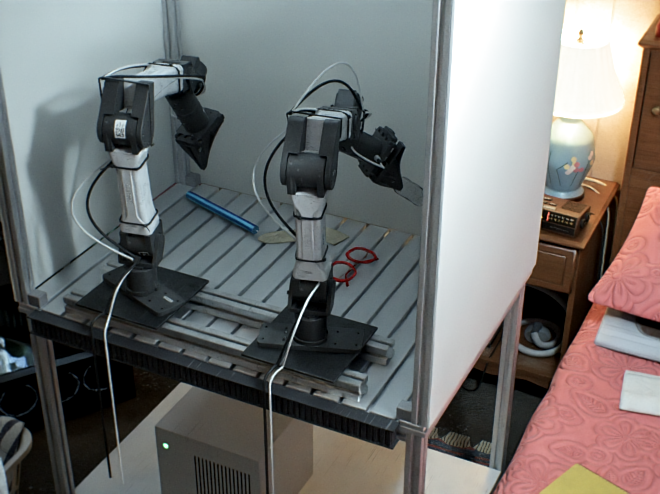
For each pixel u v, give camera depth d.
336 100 2.296
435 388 2.009
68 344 2.323
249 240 2.606
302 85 2.577
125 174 2.166
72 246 2.514
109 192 2.596
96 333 2.289
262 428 2.561
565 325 3.173
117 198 2.631
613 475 2.301
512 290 2.377
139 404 3.374
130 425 3.290
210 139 2.491
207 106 2.726
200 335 2.212
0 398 3.148
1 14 2.133
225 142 2.754
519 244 2.337
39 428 3.276
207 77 2.685
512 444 3.231
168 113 2.745
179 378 2.223
